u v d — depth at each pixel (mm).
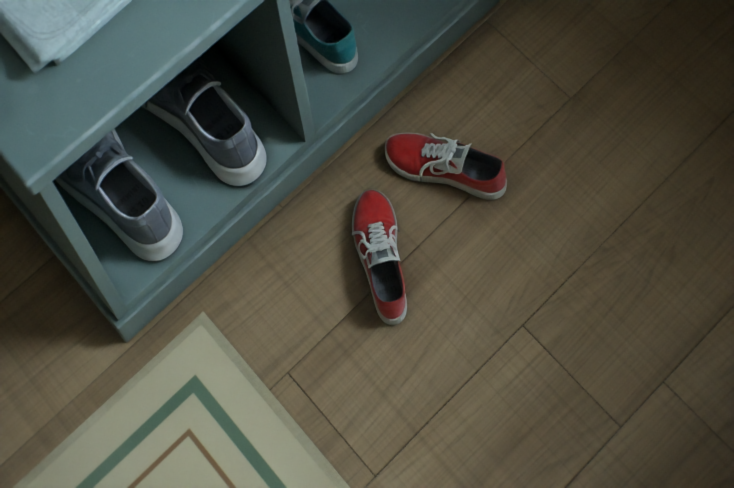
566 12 1826
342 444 1576
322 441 1579
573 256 1662
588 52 1795
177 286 1656
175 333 1655
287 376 1619
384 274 1655
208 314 1663
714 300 1623
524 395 1586
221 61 1750
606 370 1593
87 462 1584
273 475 1560
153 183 1583
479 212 1699
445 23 1773
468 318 1635
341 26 1724
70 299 1687
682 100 1751
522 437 1564
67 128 1256
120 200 1635
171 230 1602
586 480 1536
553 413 1574
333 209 1717
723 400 1567
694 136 1726
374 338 1633
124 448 1589
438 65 1803
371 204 1678
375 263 1606
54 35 1276
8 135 1257
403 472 1555
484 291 1650
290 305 1661
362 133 1765
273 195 1695
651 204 1687
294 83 1561
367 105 1734
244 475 1563
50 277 1703
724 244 1655
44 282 1701
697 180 1697
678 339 1604
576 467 1543
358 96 1714
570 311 1630
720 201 1682
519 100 1769
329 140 1715
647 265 1650
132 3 1316
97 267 1492
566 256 1663
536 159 1728
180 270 1638
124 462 1581
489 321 1632
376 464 1562
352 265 1679
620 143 1729
